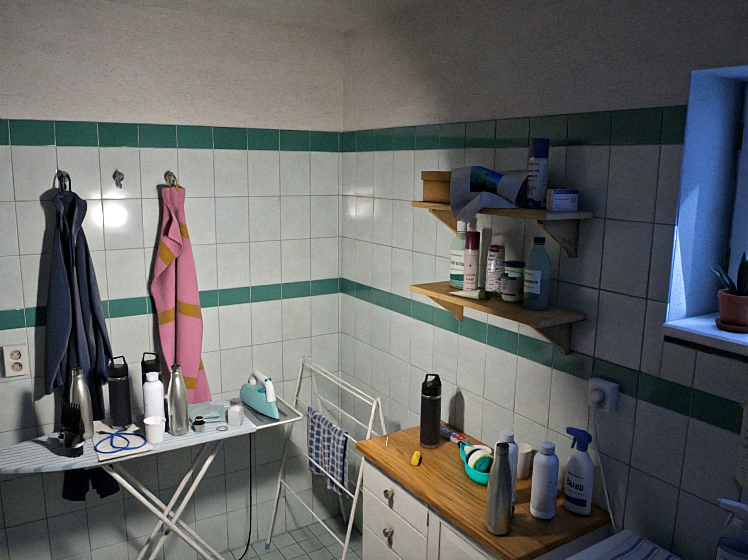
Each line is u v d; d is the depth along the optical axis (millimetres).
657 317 1595
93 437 2146
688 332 1501
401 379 2657
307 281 2933
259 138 2690
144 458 2639
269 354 2885
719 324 1496
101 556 2601
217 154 2602
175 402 2148
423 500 1935
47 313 2256
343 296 3034
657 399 1614
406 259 2547
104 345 2422
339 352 3094
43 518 2449
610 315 1720
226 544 2921
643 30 1563
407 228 2522
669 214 1540
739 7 1354
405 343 2607
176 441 2134
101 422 2272
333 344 3068
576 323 1825
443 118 2279
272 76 2686
